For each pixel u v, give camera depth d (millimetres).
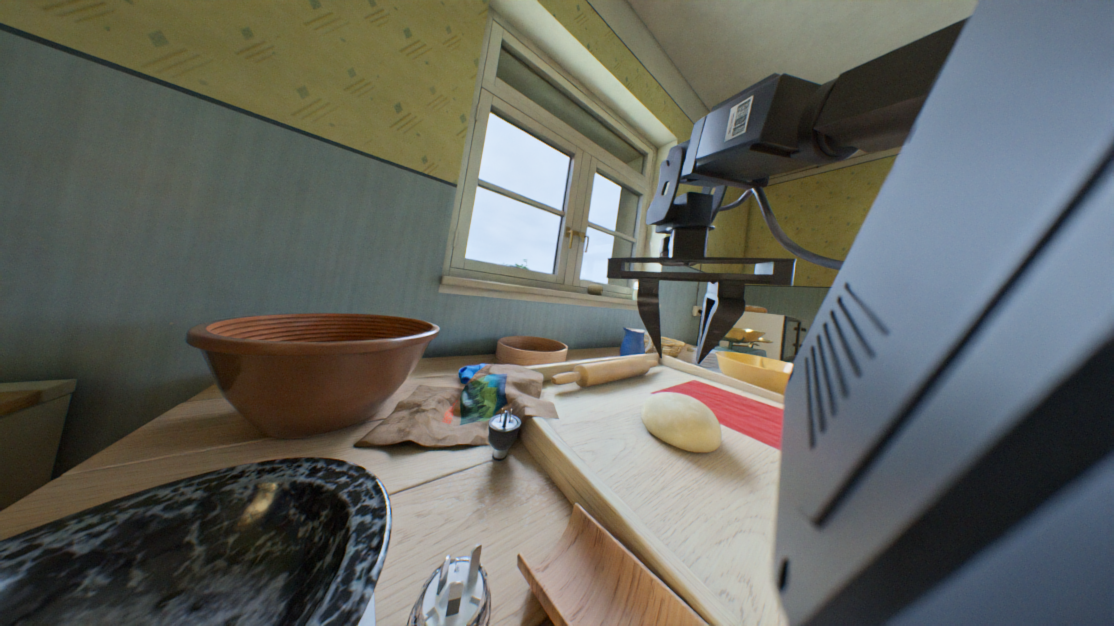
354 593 131
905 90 90
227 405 352
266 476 198
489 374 459
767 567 193
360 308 599
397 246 639
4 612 124
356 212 586
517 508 239
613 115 1296
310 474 204
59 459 384
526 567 164
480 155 885
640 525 199
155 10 415
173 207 435
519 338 820
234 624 141
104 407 405
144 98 413
